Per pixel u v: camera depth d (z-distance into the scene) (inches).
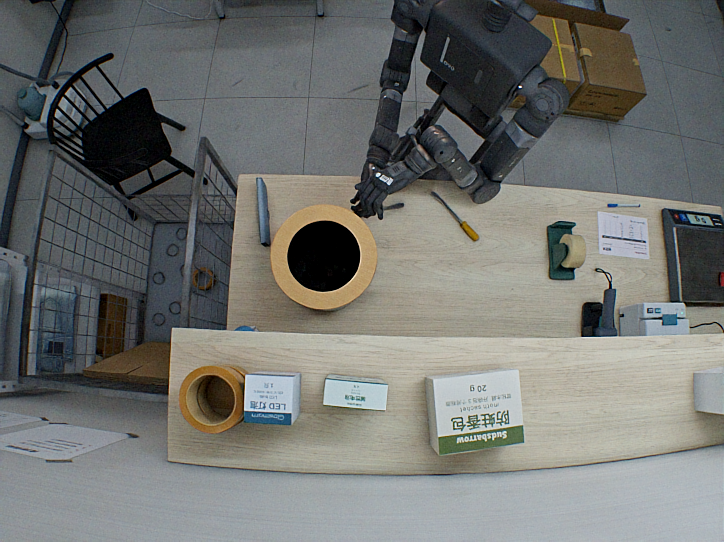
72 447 28.16
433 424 27.68
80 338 65.14
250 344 30.15
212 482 25.10
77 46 97.80
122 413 45.87
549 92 39.69
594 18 87.08
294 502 22.73
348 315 52.69
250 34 98.79
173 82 96.05
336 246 53.73
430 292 53.45
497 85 42.61
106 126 75.25
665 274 54.86
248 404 24.92
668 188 95.50
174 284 82.23
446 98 54.26
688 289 50.95
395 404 29.75
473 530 18.88
